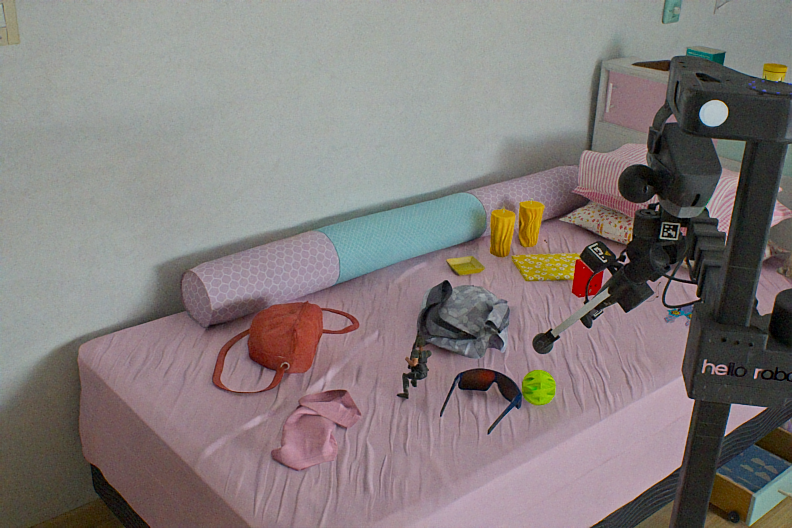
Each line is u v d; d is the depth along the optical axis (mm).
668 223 1521
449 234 2622
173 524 1867
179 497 1801
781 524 2469
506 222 2589
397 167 2657
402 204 2722
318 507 1619
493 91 2813
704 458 1143
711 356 1066
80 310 2145
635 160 2738
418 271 2541
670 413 2112
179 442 1788
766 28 3756
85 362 2057
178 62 2093
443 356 2120
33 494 2231
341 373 2038
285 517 1593
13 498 2198
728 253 1040
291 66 2299
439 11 2558
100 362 2045
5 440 2131
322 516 1597
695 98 956
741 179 1012
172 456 1779
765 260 2691
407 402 1938
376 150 2582
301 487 1667
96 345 2104
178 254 2270
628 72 2993
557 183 2883
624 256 1581
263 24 2205
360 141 2532
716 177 1087
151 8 2007
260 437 1803
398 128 2608
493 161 2924
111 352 2081
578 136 3170
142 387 1955
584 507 1994
